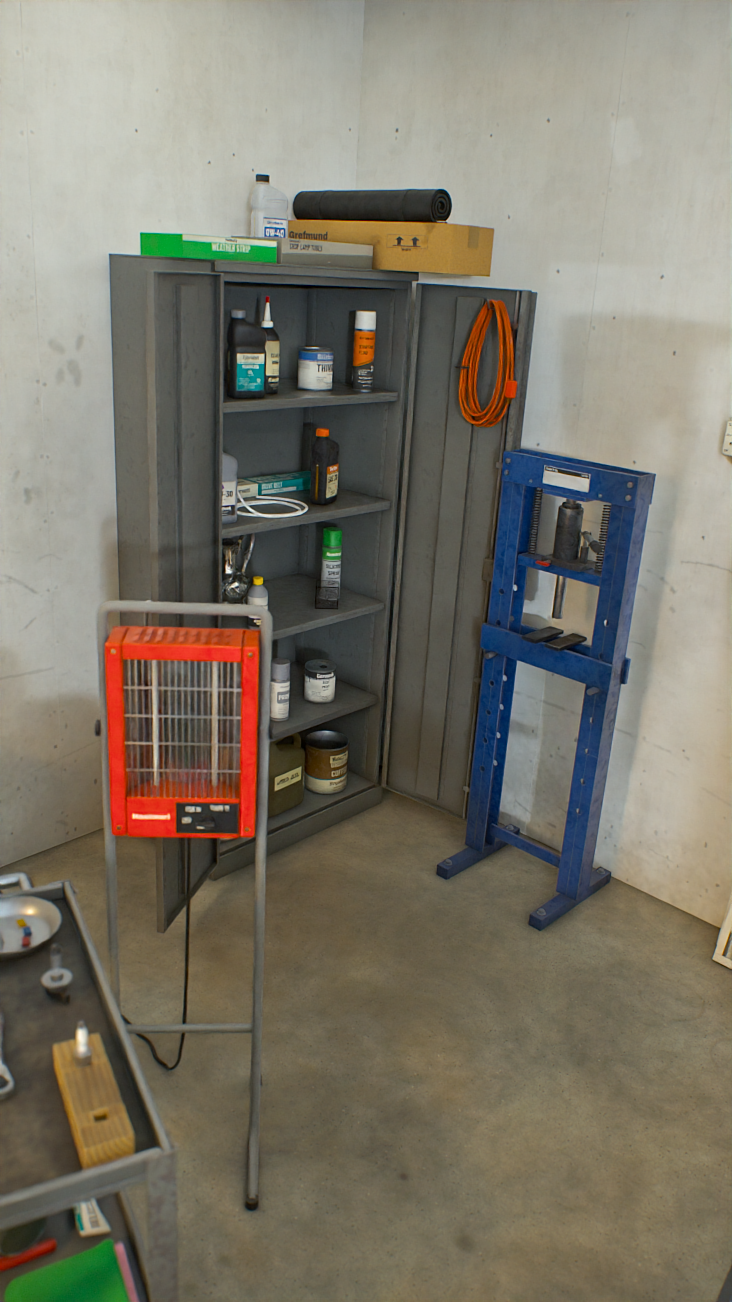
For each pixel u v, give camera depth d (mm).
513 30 2963
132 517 3089
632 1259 2057
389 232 2939
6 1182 1203
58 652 3160
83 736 3320
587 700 2971
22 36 2568
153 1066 2473
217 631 1876
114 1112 1265
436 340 3133
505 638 3109
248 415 3396
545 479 2890
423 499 3309
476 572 3253
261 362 2856
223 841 3298
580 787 3057
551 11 2870
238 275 2666
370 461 3400
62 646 3164
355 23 3297
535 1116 2394
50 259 2785
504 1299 1961
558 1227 2117
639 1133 2364
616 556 2800
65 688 3217
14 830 3229
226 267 2603
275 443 3517
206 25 2922
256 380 2866
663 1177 2251
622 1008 2769
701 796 3087
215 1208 2112
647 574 3049
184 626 2670
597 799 3067
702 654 2983
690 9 2612
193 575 2677
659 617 3053
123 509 3113
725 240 2678
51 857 3299
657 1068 2564
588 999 2796
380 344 3259
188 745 1945
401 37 3232
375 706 3644
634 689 3167
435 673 3437
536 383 3169
